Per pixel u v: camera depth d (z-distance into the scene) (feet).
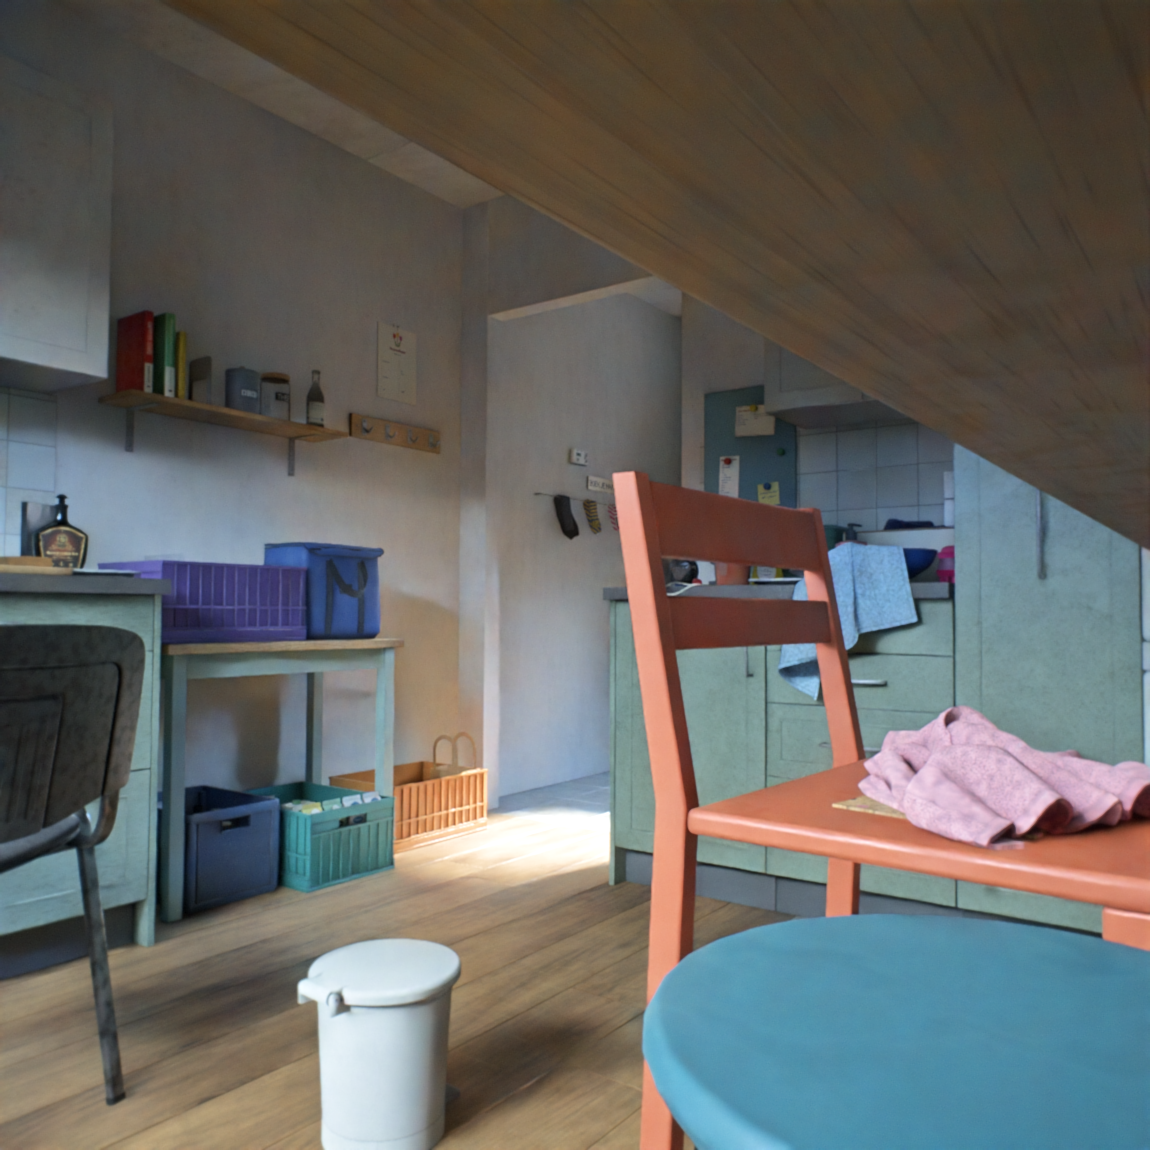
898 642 7.912
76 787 4.875
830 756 8.223
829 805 2.761
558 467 15.406
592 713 16.052
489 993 6.798
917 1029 1.372
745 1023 1.377
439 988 4.773
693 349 11.345
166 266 9.957
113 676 5.004
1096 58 0.288
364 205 12.172
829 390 9.180
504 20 0.271
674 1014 1.394
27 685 4.480
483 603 13.179
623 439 16.980
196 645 8.488
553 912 8.649
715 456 11.068
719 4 0.264
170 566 8.547
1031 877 2.127
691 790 2.748
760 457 10.731
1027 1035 1.356
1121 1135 1.091
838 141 0.340
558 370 15.454
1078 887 2.067
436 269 13.212
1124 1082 1.218
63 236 8.044
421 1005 4.743
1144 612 6.674
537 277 12.805
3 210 7.664
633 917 8.519
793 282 0.484
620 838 9.465
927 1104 1.158
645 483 2.896
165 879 8.331
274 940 7.871
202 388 10.269
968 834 2.281
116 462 9.486
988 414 0.798
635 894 9.218
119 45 9.589
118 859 7.496
